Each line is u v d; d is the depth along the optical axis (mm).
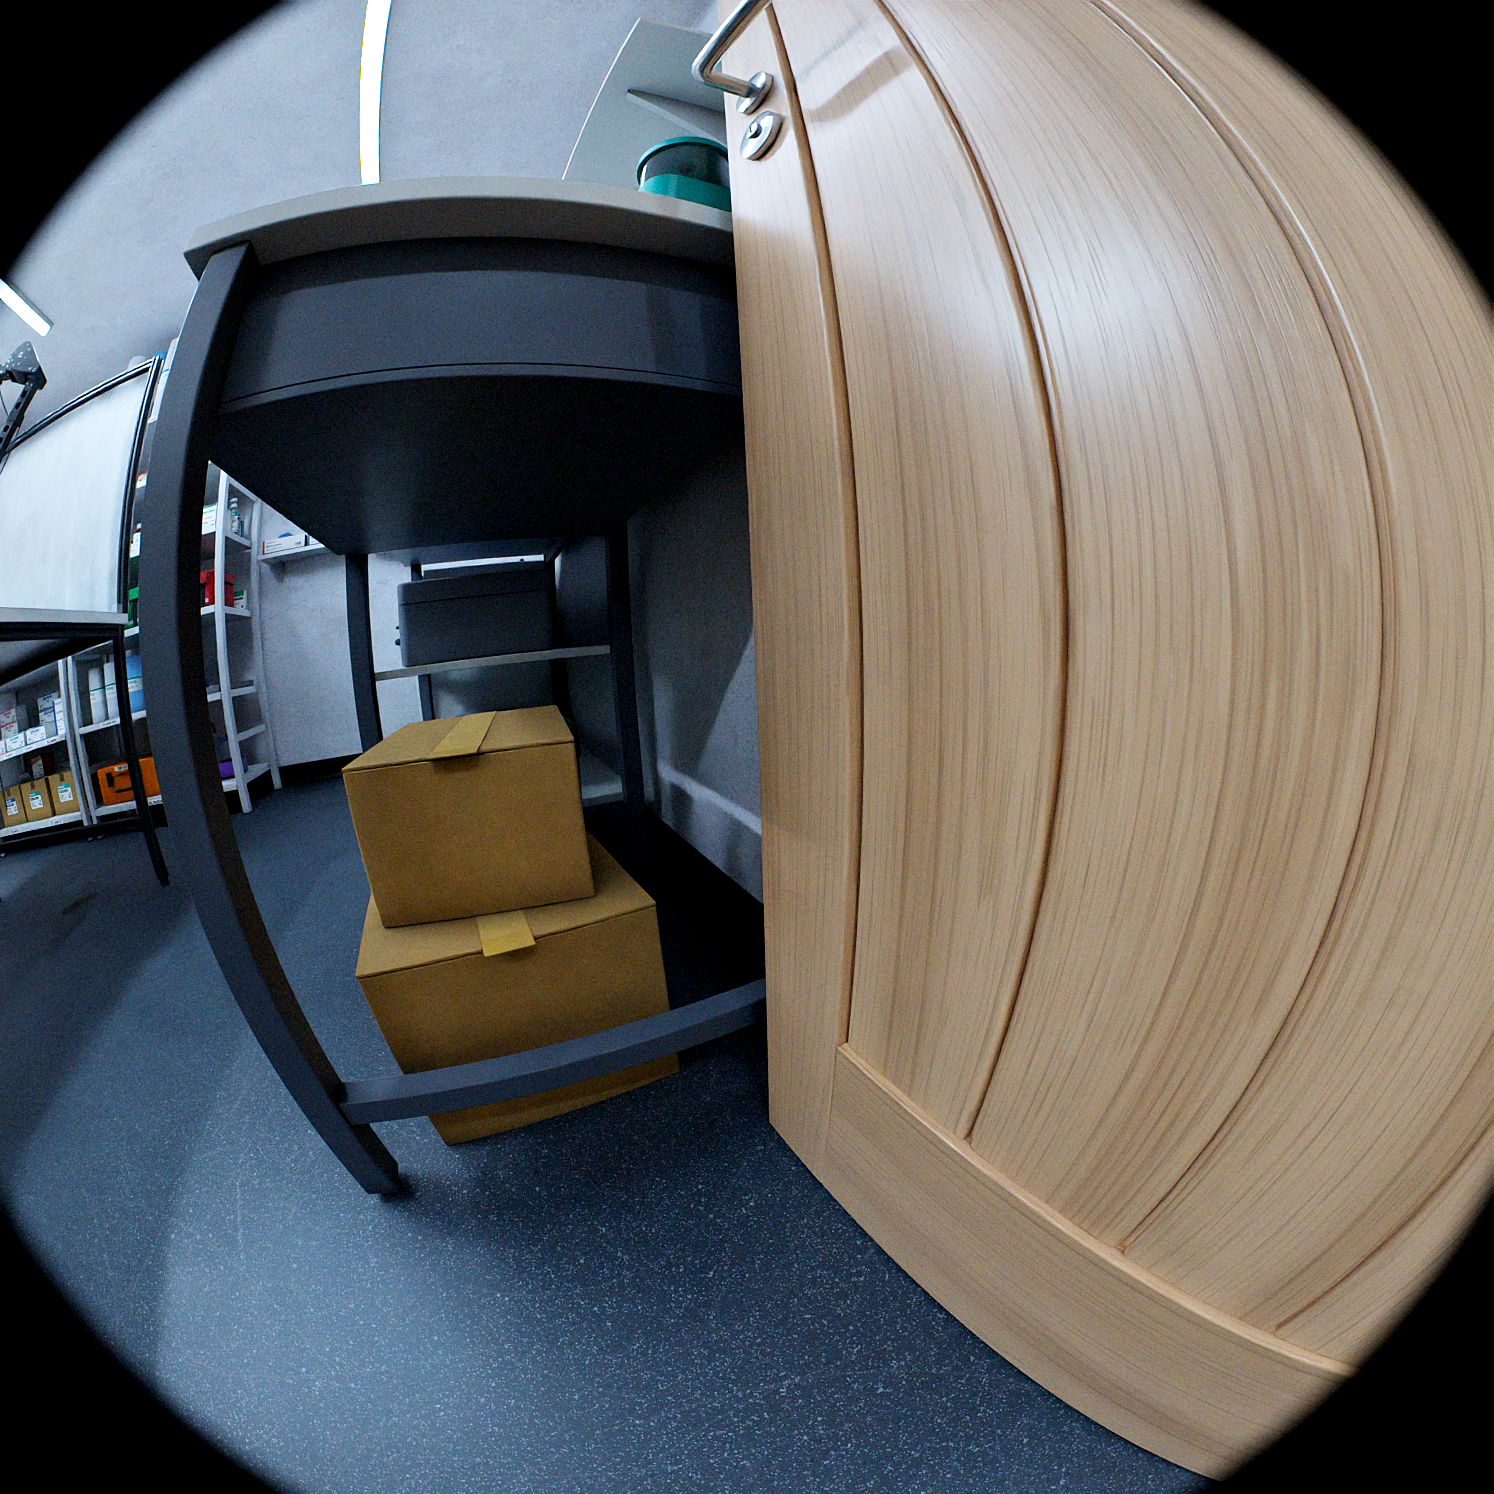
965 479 182
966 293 148
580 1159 398
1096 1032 154
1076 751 162
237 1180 219
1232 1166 84
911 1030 258
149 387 473
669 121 377
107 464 479
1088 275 100
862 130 141
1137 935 141
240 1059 393
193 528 185
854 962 308
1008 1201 179
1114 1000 148
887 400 207
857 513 249
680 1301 248
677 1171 392
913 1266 248
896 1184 266
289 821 1384
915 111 109
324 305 197
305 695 1873
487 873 444
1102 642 146
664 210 262
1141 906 140
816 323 224
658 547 921
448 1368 135
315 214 131
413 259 220
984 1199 194
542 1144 411
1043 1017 179
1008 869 195
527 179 203
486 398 319
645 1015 497
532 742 444
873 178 156
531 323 287
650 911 481
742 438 606
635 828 1090
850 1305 237
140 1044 305
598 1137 430
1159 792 133
